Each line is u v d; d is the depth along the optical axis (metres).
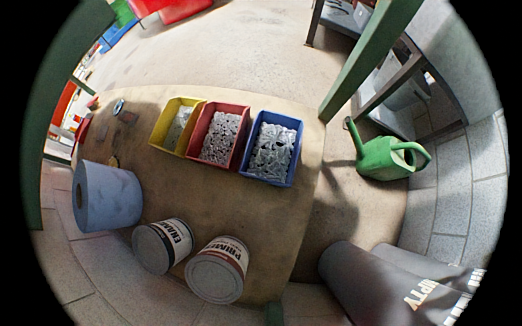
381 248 0.438
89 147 0.364
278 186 0.337
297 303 0.326
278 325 0.184
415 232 0.389
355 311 0.172
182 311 0.182
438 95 0.288
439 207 0.279
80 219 0.118
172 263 0.203
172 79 0.666
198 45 0.728
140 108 0.386
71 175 0.308
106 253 0.188
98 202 0.159
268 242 0.312
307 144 0.356
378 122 0.460
